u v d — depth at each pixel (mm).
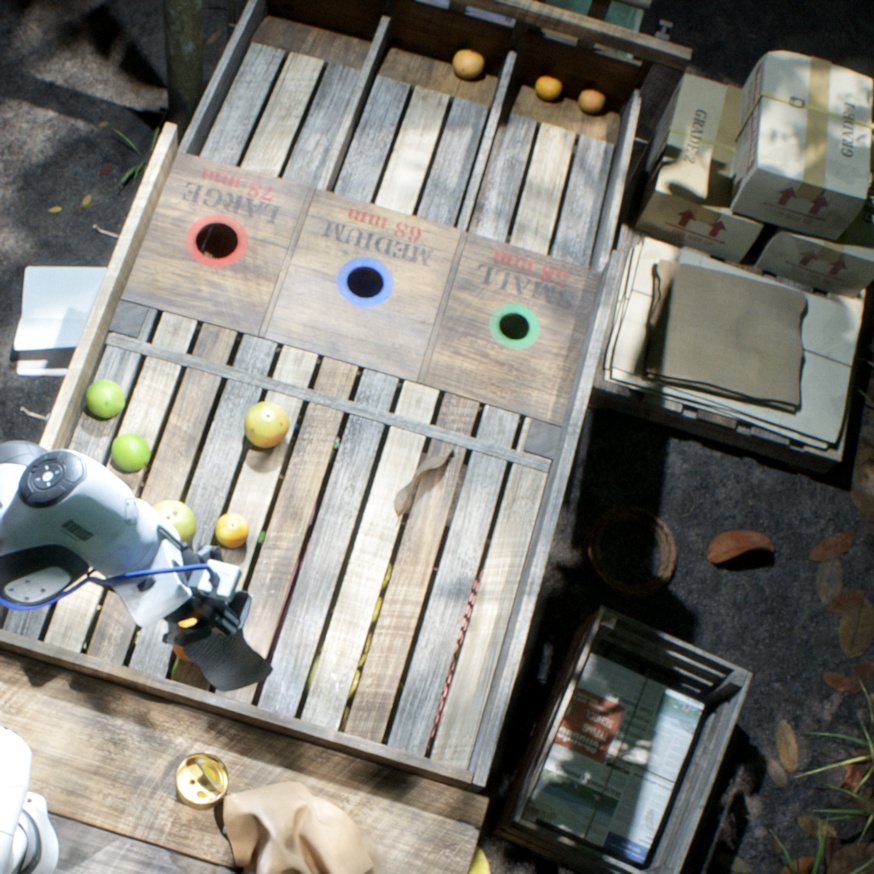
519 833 2732
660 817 2788
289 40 2638
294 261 2260
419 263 2263
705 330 2934
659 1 3316
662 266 2968
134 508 1380
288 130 2524
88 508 1331
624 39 2392
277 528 2165
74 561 1379
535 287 2258
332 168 2393
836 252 2869
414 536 2166
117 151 3188
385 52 2662
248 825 1993
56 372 3065
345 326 2237
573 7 2909
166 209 2277
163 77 3235
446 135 2551
